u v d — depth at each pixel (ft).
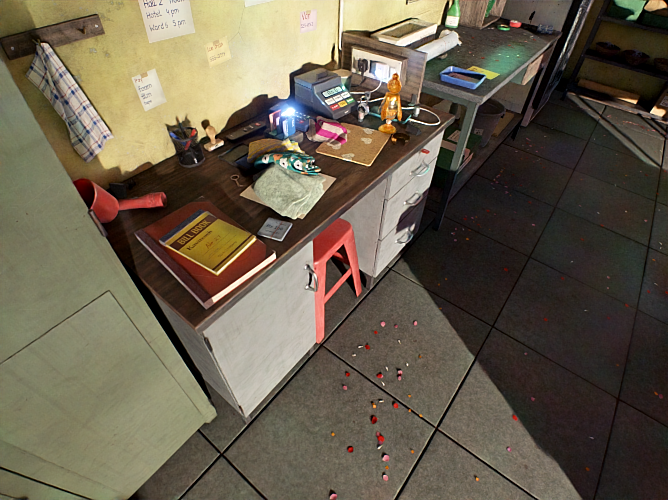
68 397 2.263
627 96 10.233
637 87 10.282
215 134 4.136
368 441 4.173
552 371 4.812
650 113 9.873
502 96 9.433
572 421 4.346
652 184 8.027
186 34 3.301
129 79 3.090
